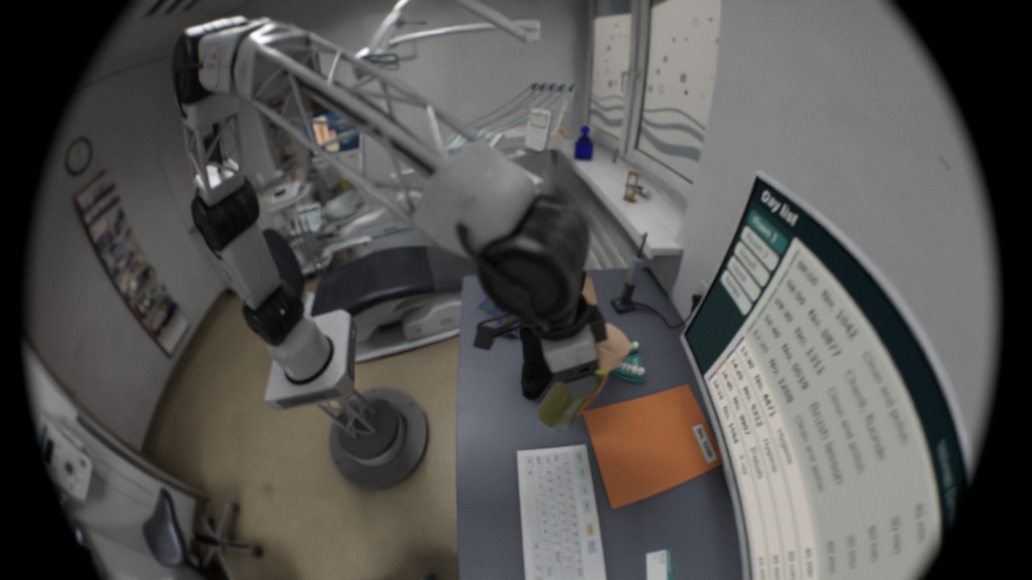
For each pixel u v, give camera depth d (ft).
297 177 5.970
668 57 2.630
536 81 5.780
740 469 0.825
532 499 1.536
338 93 0.502
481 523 1.458
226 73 0.409
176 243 4.399
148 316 3.269
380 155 6.769
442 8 4.095
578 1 4.088
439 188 0.640
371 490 3.495
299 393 2.268
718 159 1.787
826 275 0.504
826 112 0.630
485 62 5.326
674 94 2.856
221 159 0.985
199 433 3.453
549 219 0.740
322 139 3.995
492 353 2.444
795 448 0.560
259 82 0.498
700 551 1.144
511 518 1.484
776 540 0.476
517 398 2.130
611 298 2.924
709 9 1.456
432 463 3.909
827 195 0.851
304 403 2.378
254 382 4.698
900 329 0.216
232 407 4.143
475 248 0.748
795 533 0.407
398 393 4.637
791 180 1.111
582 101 6.194
